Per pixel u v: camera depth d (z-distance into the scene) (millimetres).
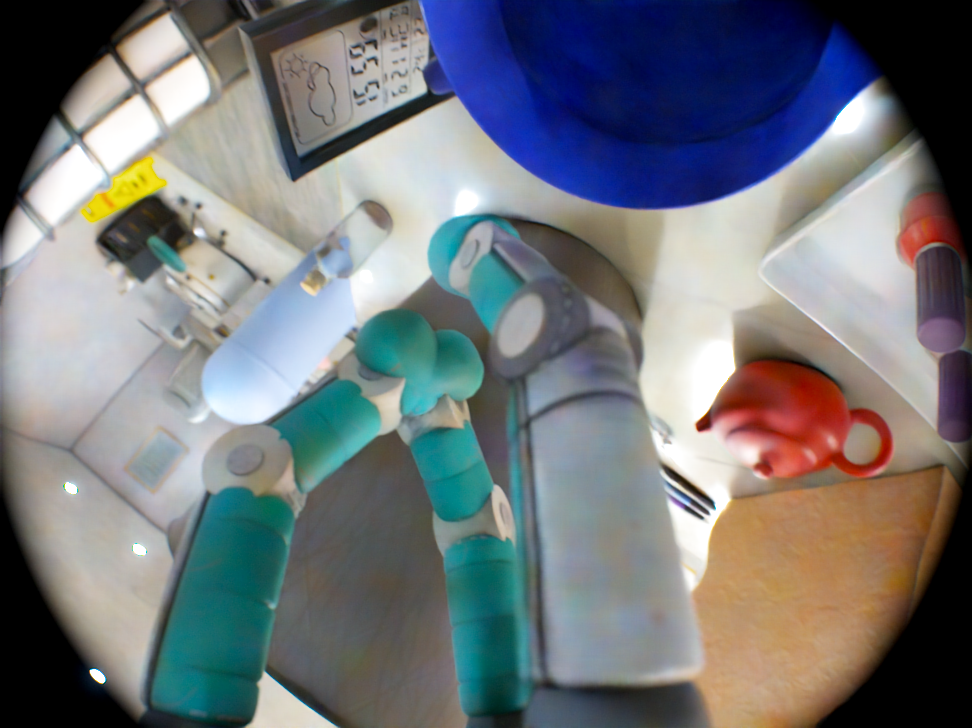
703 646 378
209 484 78
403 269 465
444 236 102
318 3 135
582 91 139
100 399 4288
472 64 111
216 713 55
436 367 106
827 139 164
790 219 203
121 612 2348
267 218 2536
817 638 277
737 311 269
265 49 129
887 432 243
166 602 63
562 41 140
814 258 207
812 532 342
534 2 130
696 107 136
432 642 178
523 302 65
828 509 341
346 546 191
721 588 402
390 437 219
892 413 255
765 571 363
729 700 313
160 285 4247
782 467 267
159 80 1008
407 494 204
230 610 64
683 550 3385
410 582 186
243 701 59
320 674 165
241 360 2061
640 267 286
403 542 193
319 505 203
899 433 264
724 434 291
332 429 92
